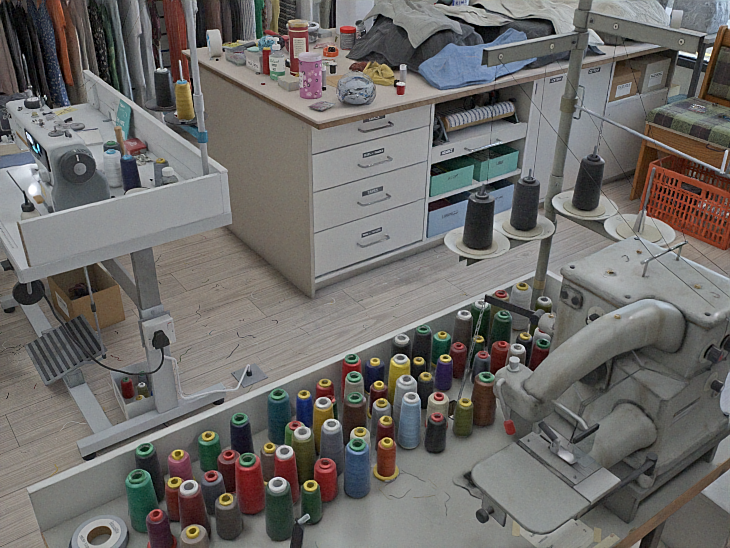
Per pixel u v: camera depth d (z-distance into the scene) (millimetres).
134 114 2504
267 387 1364
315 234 2952
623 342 1043
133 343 2810
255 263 3344
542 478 1043
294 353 2771
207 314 2986
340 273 3132
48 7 3718
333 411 1356
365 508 1236
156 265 3316
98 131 2618
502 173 3509
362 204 2994
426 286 3196
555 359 1035
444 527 1204
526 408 1063
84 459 2284
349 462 1214
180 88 1994
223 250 3444
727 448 1370
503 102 3400
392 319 2975
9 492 2172
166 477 1288
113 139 2578
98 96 2792
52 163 1898
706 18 3857
